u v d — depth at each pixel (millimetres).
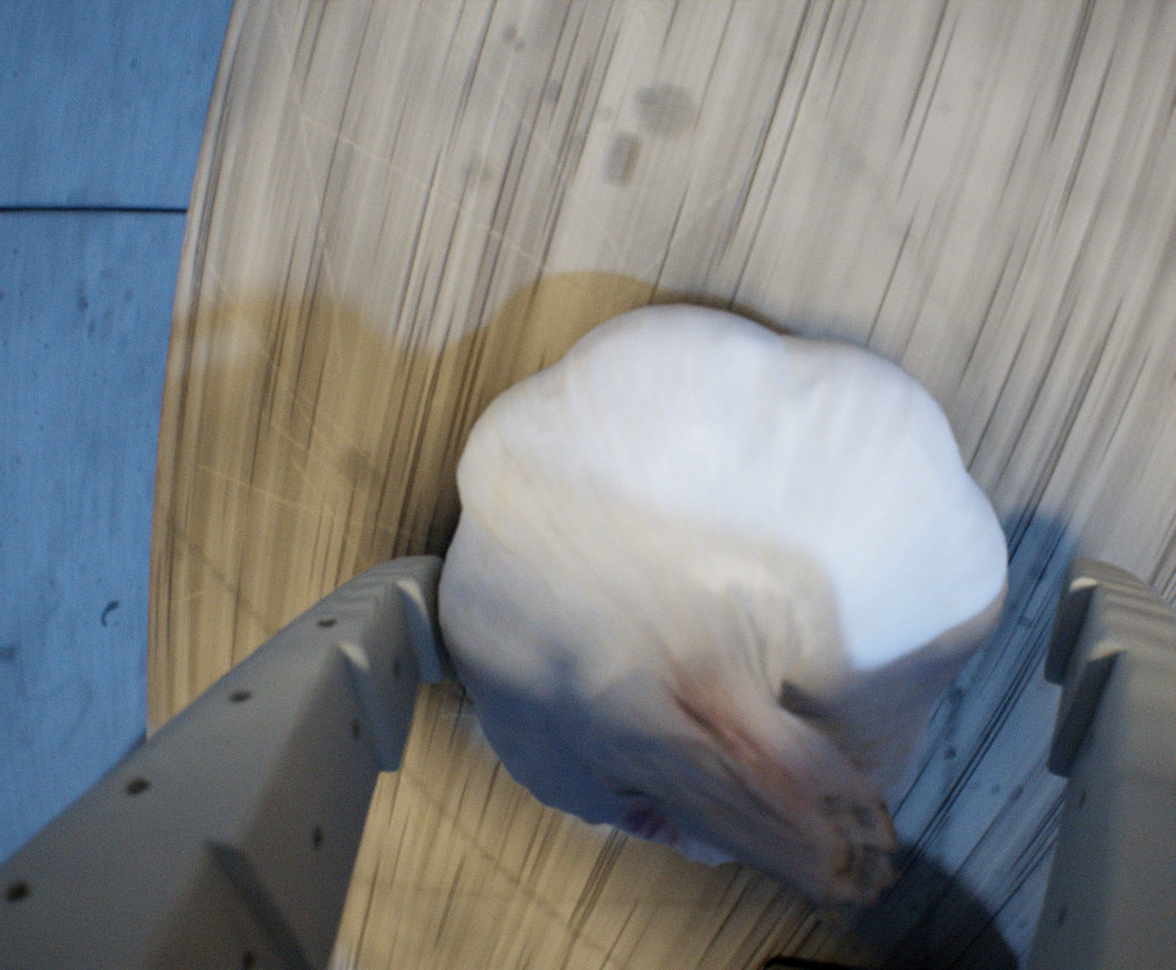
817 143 74
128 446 191
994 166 70
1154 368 72
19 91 118
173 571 113
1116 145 66
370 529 101
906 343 78
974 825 93
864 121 72
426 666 70
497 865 114
